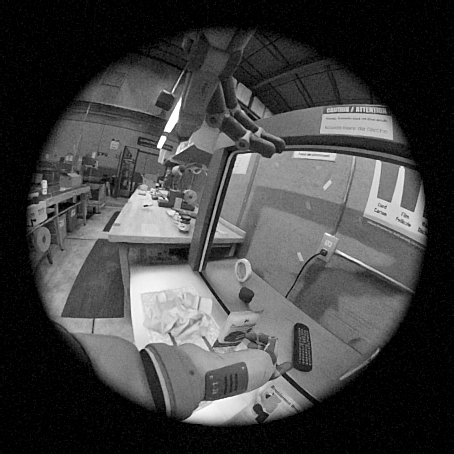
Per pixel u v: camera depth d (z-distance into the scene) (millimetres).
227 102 77
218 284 519
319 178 523
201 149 1003
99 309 644
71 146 3028
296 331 319
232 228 966
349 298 362
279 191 715
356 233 382
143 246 532
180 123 67
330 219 481
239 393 55
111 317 649
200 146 1007
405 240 205
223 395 50
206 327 290
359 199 373
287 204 671
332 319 396
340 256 430
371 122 88
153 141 5725
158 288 390
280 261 681
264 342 148
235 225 1015
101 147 4162
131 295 313
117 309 745
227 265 693
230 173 475
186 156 1499
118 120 4053
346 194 402
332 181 470
